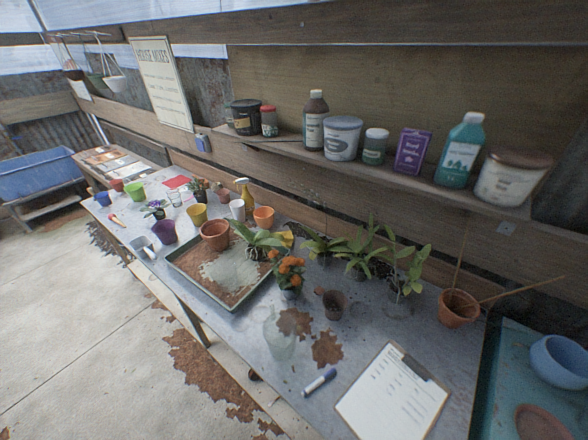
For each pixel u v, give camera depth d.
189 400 1.484
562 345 0.793
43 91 2.952
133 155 2.686
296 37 0.936
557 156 0.657
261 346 0.897
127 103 2.485
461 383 0.786
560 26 0.549
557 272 0.792
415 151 0.748
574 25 0.536
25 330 1.875
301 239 1.351
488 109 0.696
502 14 0.592
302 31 0.911
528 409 0.722
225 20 1.099
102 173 2.350
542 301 0.974
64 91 3.037
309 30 0.893
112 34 1.724
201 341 1.497
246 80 1.200
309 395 0.773
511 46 0.609
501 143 0.716
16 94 2.799
